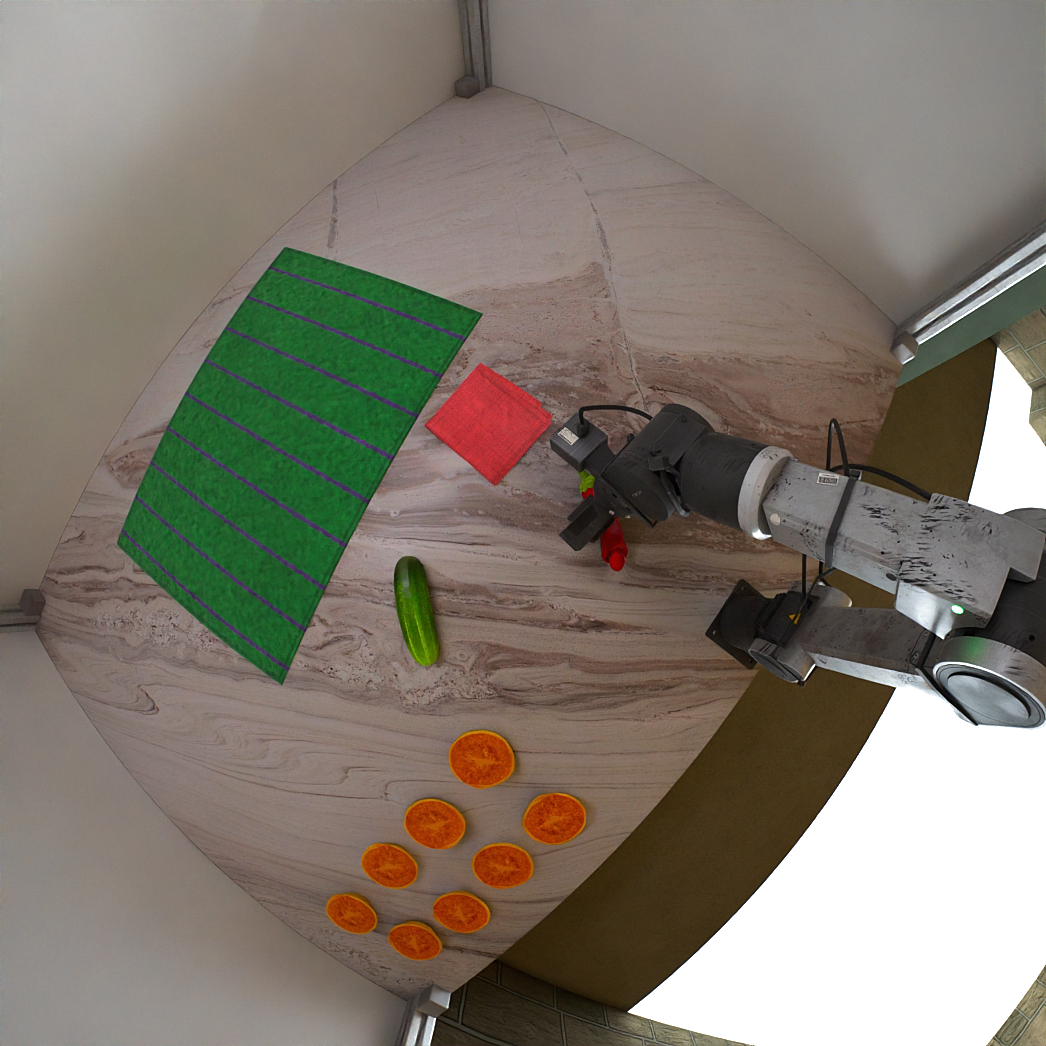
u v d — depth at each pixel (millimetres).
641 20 392
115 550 526
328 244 592
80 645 504
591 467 414
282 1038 275
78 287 353
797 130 424
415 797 490
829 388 564
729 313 577
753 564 530
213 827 473
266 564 523
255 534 527
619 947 1242
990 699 118
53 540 513
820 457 549
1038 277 358
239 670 507
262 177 492
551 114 637
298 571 522
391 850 455
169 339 551
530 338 567
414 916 462
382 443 543
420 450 546
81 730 456
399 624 519
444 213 598
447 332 563
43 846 268
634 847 1311
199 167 393
